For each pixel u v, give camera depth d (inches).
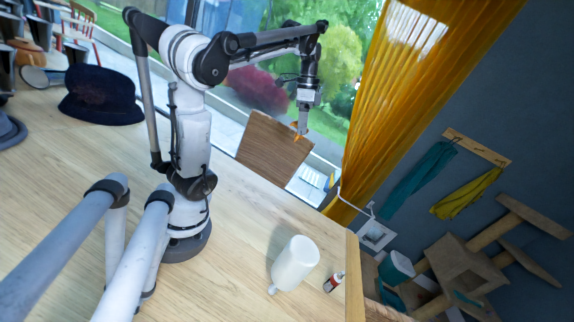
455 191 57.32
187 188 14.24
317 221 32.46
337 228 33.43
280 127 45.72
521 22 43.20
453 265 55.50
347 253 29.21
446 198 58.32
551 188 52.20
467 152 55.08
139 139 29.05
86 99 26.32
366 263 72.19
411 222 67.40
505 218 52.60
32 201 16.29
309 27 13.15
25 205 15.84
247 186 31.63
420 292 70.50
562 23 41.46
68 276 13.58
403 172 62.28
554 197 52.70
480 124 51.92
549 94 45.92
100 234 16.58
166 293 15.32
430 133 56.17
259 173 49.22
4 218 14.56
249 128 46.49
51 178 18.55
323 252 27.07
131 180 22.47
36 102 25.71
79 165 21.02
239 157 48.51
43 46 36.82
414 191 61.88
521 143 50.74
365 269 69.24
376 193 67.48
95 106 27.12
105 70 27.61
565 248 50.91
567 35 41.85
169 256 16.51
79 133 24.71
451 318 65.81
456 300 51.48
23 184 17.03
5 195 15.77
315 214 33.90
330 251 27.89
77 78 24.87
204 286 16.94
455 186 59.15
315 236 29.10
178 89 10.73
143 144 28.53
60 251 4.29
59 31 66.85
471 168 56.19
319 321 18.96
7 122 19.40
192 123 11.48
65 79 25.18
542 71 44.92
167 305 14.74
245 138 47.11
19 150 19.36
